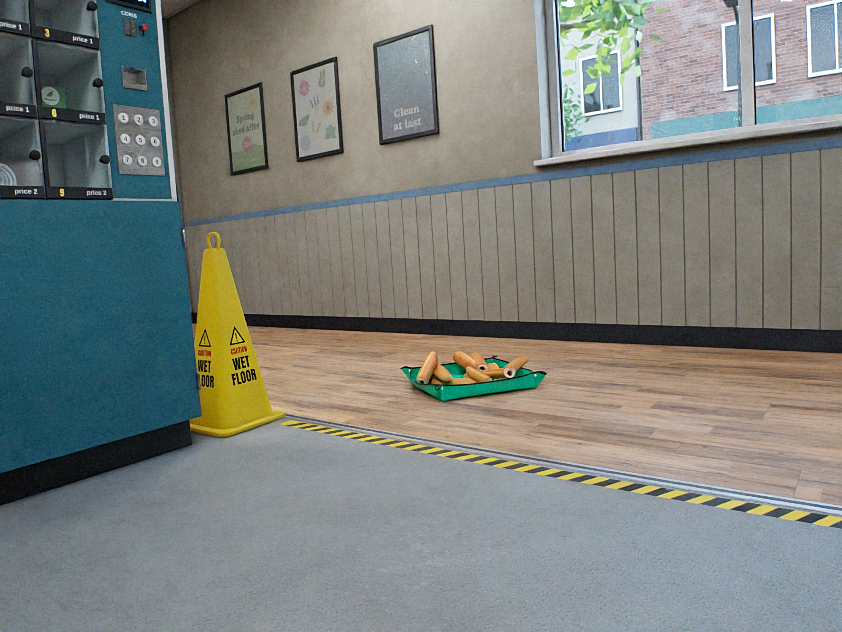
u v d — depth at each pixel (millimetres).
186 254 5407
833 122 2406
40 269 1428
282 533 1207
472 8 3393
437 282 3775
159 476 1568
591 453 1553
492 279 3535
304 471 1552
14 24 1367
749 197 2674
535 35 3190
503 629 859
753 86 2731
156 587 1021
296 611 933
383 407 2143
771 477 1316
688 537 1084
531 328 3425
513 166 3369
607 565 1011
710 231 2792
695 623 837
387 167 3907
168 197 1712
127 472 1610
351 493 1392
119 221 1582
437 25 3546
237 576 1047
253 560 1102
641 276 3014
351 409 2142
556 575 992
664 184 2890
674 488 1301
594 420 1833
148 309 1653
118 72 1584
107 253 1559
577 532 1136
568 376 2445
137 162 1633
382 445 1725
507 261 3461
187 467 1627
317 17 4112
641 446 1578
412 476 1475
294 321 4634
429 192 3725
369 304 4142
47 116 1436
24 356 1403
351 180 4108
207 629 895
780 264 2632
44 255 1435
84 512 1353
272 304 4764
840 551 988
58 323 1464
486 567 1033
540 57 3232
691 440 1595
